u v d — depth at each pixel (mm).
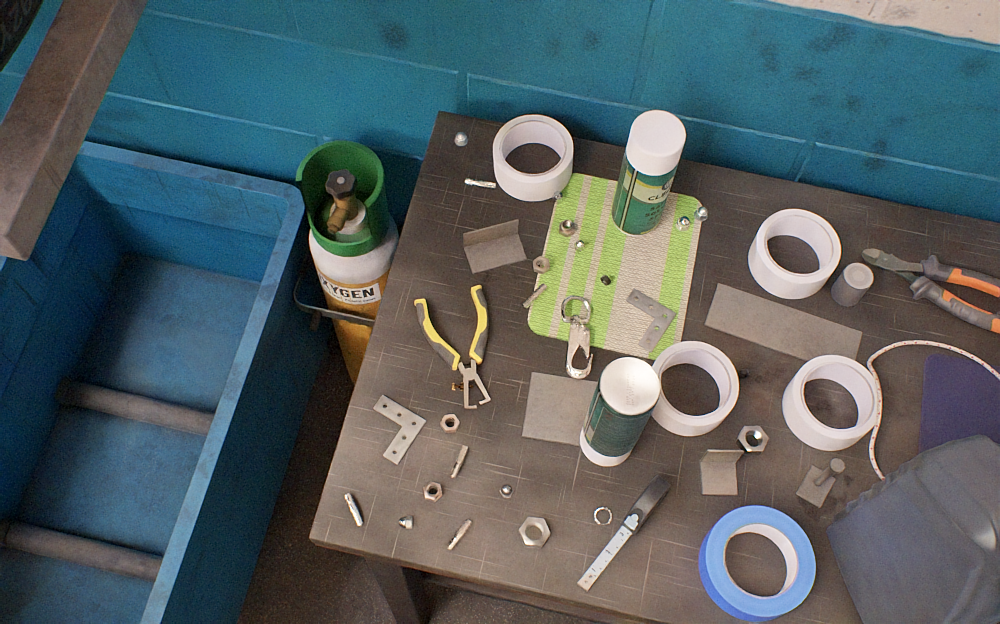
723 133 1356
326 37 1366
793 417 1203
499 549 1165
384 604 1968
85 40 762
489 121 1393
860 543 1078
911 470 949
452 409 1230
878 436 1223
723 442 1218
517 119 1340
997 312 1290
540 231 1327
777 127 1321
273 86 1498
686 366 1256
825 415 1233
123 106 1644
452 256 1311
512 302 1287
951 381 1250
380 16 1303
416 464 1203
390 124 1517
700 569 1152
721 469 1202
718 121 1341
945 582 925
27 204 715
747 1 1140
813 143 1337
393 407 1226
